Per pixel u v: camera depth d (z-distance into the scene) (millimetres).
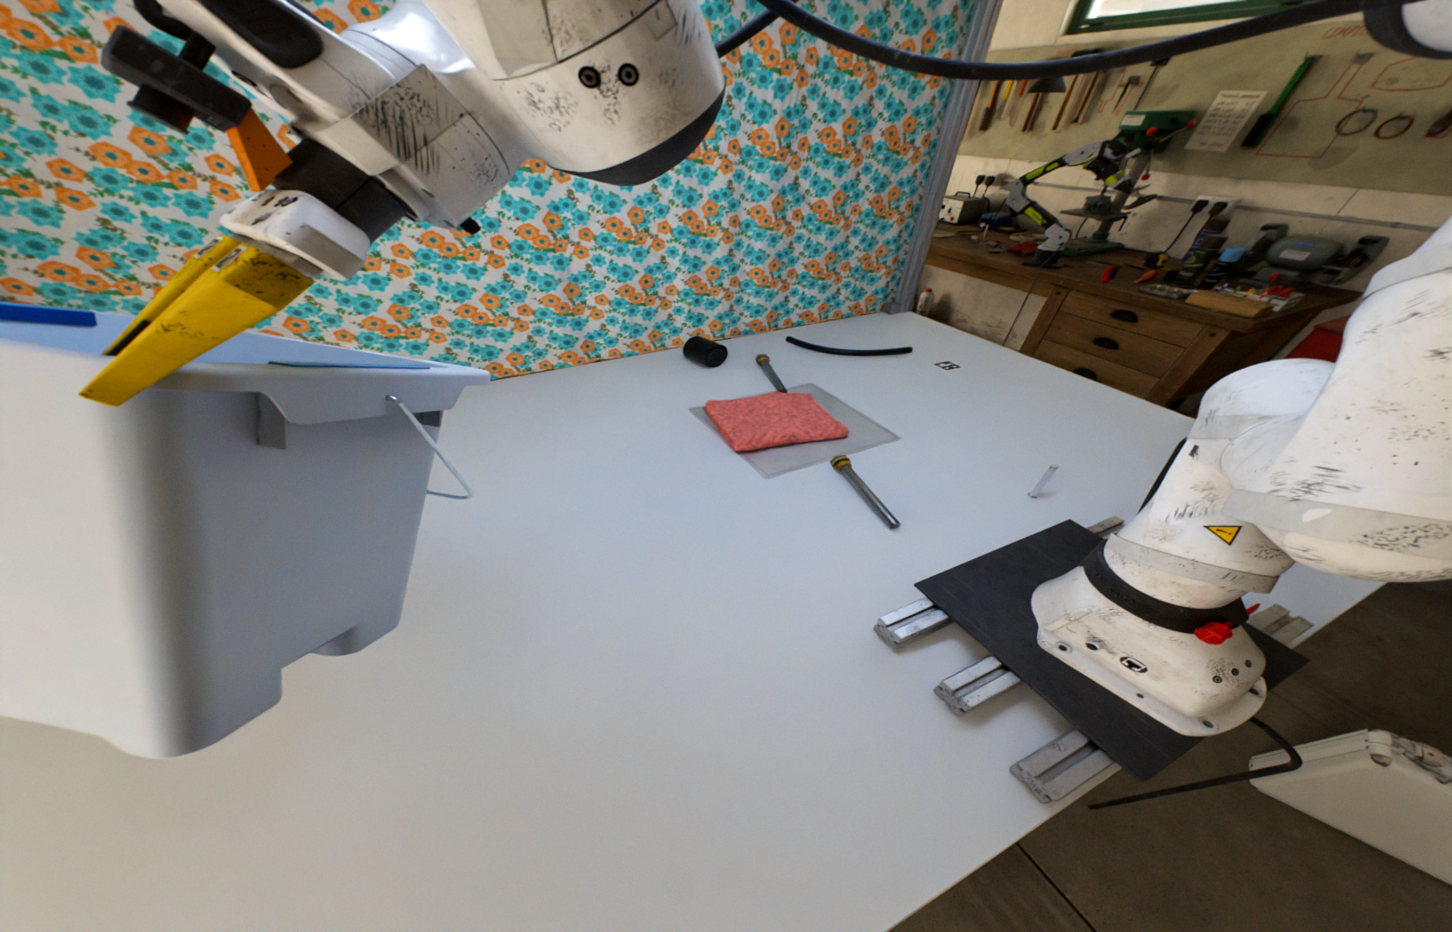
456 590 683
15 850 446
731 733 527
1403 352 276
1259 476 339
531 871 432
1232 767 1225
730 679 576
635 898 417
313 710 548
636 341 1293
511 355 1185
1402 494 273
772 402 1051
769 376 1192
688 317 1307
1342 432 297
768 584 690
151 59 184
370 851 444
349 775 495
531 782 489
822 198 1228
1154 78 1961
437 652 606
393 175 237
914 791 482
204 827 459
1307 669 1436
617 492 854
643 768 499
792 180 1164
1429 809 944
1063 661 549
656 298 1236
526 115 218
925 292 3248
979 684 539
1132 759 467
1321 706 1348
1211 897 1025
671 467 913
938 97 1163
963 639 618
